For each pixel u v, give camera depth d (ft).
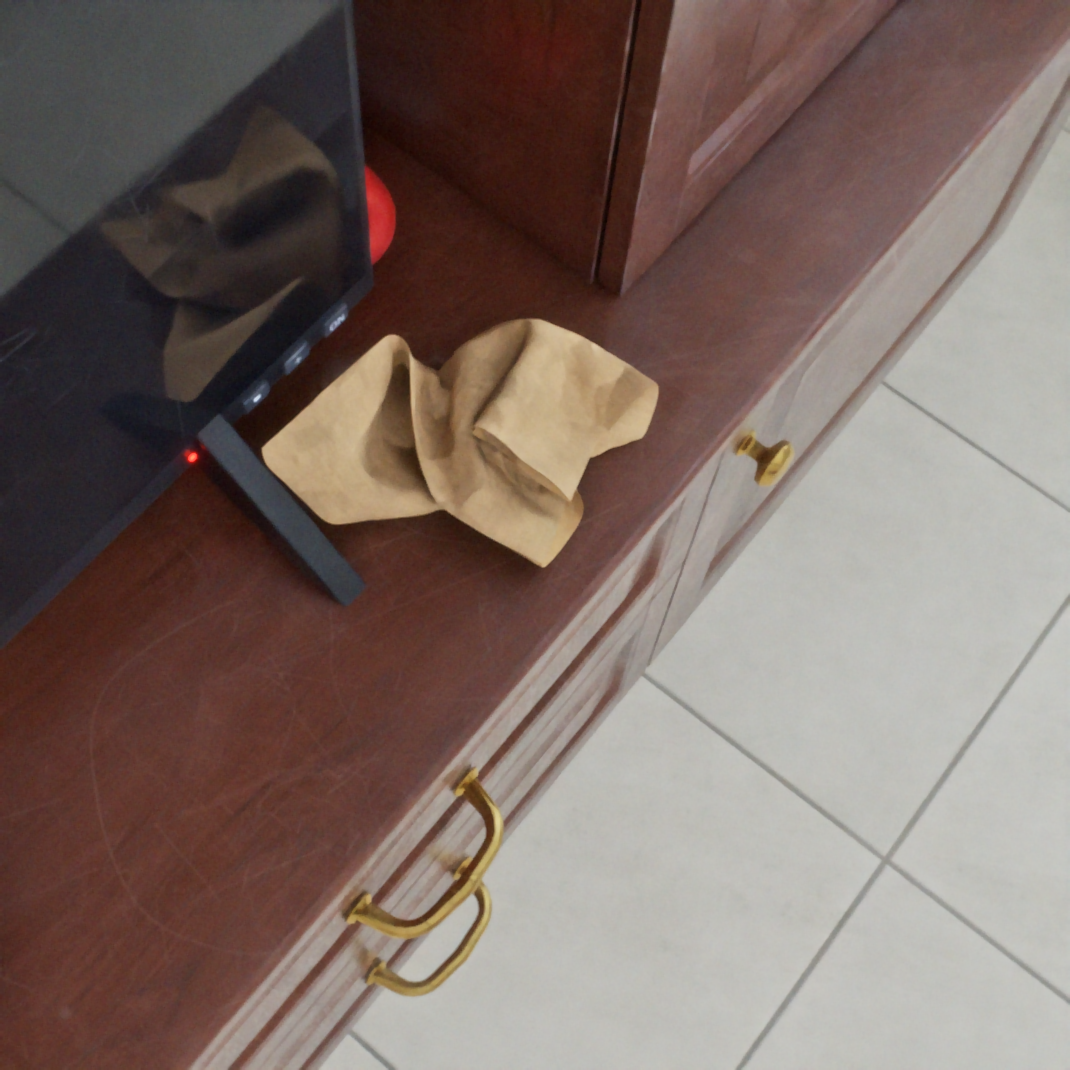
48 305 1.902
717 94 2.681
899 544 4.775
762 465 3.184
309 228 2.336
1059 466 4.921
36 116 1.668
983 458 4.918
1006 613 4.698
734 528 4.074
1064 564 4.778
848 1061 4.130
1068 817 4.443
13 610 2.310
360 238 2.501
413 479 2.657
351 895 2.780
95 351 2.055
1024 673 4.620
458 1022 4.117
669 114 2.477
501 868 4.293
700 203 2.947
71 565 2.378
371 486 2.597
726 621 4.637
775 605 4.668
